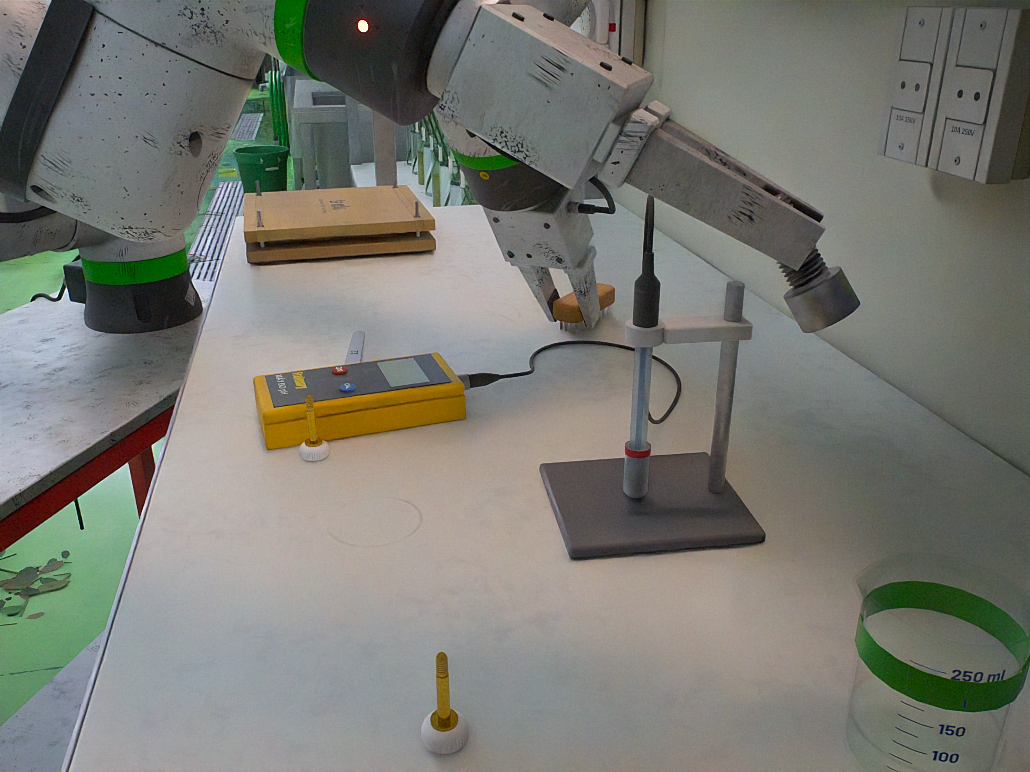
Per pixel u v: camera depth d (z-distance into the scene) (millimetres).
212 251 4567
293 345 953
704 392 838
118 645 515
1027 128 655
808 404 812
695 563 587
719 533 603
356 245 1251
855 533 619
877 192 862
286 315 1043
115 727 457
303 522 634
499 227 878
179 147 463
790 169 1017
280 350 940
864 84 867
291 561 590
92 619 1875
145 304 1210
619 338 969
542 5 715
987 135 657
